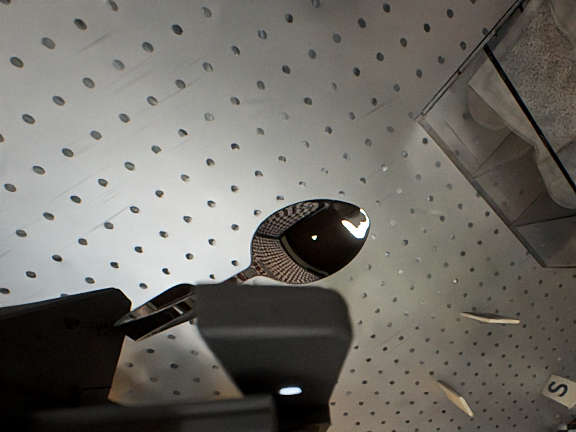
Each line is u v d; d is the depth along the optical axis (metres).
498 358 0.422
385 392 0.385
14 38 0.186
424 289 0.344
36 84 0.196
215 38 0.213
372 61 0.246
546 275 0.390
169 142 0.228
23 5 0.183
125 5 0.195
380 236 0.305
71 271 0.240
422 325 0.362
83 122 0.210
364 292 0.323
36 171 0.214
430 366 0.391
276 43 0.224
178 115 0.223
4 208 0.215
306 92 0.241
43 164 0.212
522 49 0.203
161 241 0.251
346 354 0.051
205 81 0.220
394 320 0.348
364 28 0.236
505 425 0.486
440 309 0.361
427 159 0.289
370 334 0.345
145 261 0.253
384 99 0.259
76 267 0.240
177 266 0.261
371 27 0.237
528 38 0.198
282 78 0.233
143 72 0.209
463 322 0.379
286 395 0.070
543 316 0.417
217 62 0.218
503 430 0.489
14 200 0.215
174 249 0.256
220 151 0.239
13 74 0.192
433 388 0.407
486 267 0.357
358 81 0.248
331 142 0.260
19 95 0.196
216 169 0.243
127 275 0.253
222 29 0.213
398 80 0.257
